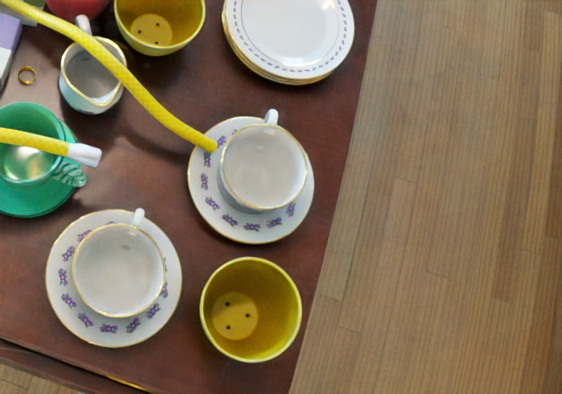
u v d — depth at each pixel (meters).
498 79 1.672
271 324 0.735
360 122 1.636
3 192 0.801
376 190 1.580
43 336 0.757
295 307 0.703
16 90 0.853
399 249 1.533
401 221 1.554
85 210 0.803
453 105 1.649
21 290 0.774
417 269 1.516
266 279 0.735
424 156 1.606
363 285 1.507
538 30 1.719
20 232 0.795
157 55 0.829
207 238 0.791
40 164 0.807
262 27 0.857
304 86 0.852
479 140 1.618
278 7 0.866
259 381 0.737
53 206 0.788
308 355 1.459
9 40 0.842
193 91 0.851
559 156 1.601
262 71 0.834
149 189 0.811
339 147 0.826
